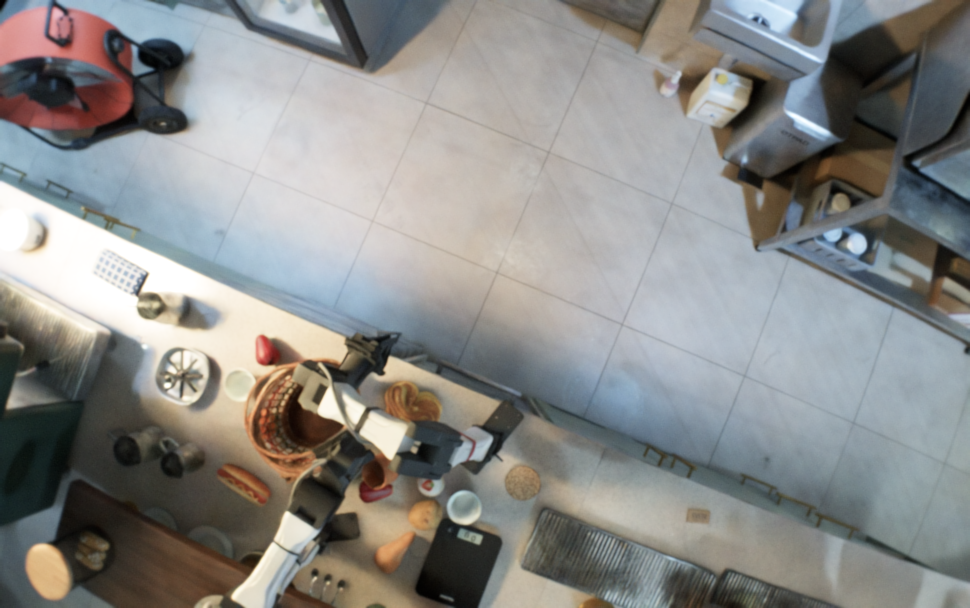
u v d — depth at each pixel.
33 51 1.502
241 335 1.275
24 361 1.139
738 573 1.240
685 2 1.812
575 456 1.267
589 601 1.244
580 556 1.252
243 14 1.982
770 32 1.386
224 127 2.214
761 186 2.083
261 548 1.251
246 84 2.224
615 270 2.196
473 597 1.232
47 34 1.463
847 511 2.154
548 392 2.170
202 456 1.246
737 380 2.179
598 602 1.241
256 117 2.217
